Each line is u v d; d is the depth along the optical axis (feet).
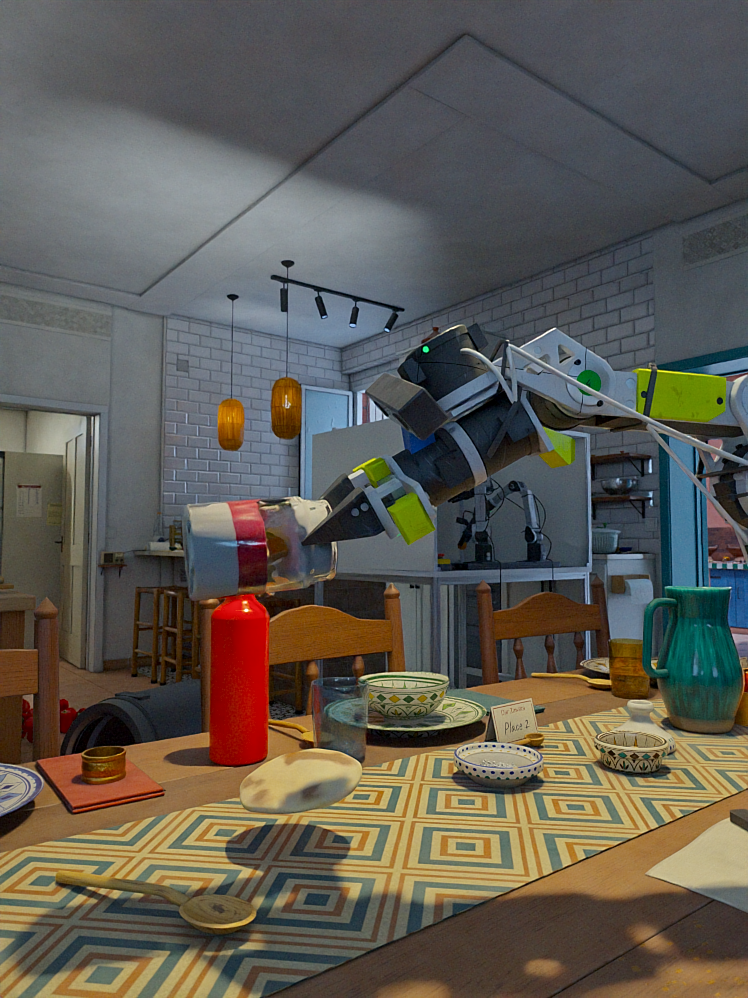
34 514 21.385
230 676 2.832
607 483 14.483
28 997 1.372
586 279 15.962
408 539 1.675
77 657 19.086
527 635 5.196
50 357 18.091
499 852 2.019
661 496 14.276
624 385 1.902
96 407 18.675
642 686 4.167
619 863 1.966
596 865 1.954
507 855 2.000
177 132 11.241
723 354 13.381
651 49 9.344
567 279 16.382
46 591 21.489
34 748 3.192
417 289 18.157
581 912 1.704
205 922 1.622
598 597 5.707
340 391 23.105
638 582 13.443
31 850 2.029
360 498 1.729
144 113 10.746
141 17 8.786
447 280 17.535
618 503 15.102
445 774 2.703
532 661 14.701
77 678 17.560
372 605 14.720
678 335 14.164
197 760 2.894
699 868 1.929
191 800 2.445
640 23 8.878
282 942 1.562
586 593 12.783
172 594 16.270
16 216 14.132
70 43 9.244
